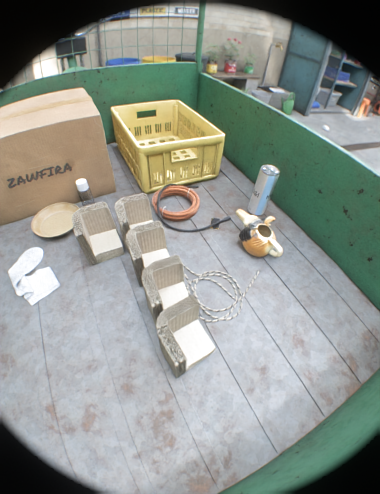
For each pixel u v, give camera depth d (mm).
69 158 594
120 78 792
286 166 676
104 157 648
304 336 489
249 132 768
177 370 363
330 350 471
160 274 453
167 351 351
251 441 360
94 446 336
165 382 414
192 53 2362
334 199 566
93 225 559
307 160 600
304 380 427
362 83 3201
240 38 2556
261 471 311
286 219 733
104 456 328
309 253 642
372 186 464
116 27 1939
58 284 515
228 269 586
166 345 349
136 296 518
